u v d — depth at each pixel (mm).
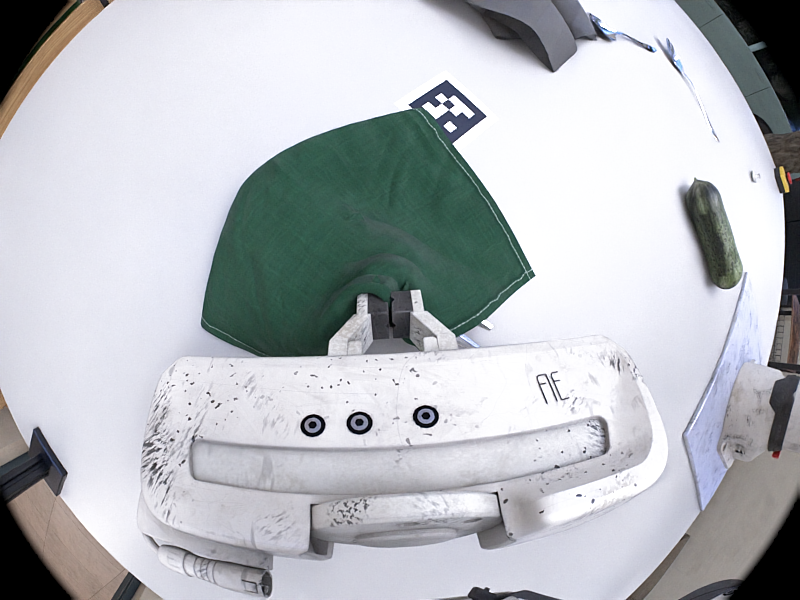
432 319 146
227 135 192
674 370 263
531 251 229
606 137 248
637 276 250
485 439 96
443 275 203
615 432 90
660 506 271
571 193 237
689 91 300
